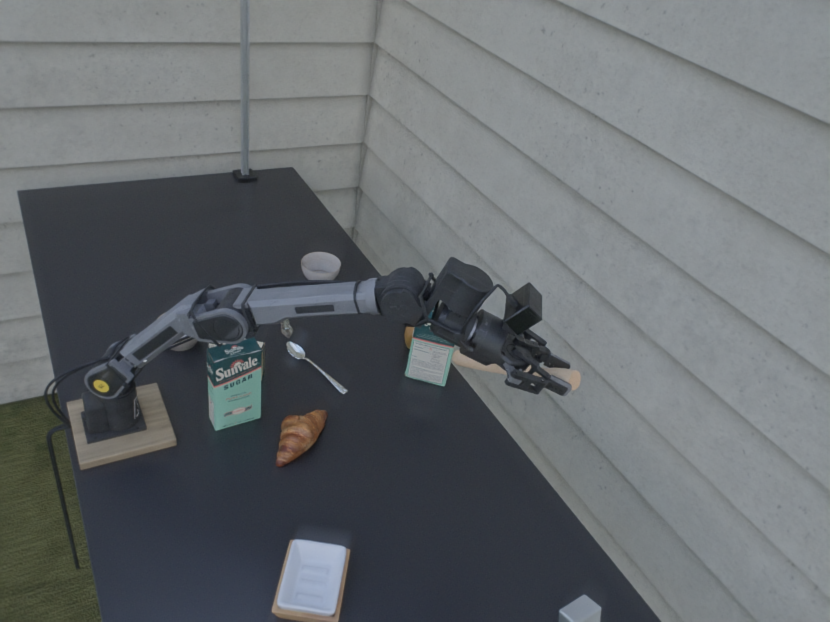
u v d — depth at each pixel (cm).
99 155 203.8
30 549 196.2
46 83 186.9
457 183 198.6
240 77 210.7
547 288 170.7
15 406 236.5
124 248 176.6
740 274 123.1
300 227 197.5
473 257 198.3
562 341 170.6
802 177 110.7
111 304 158.2
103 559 108.7
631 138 140.5
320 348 156.5
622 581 119.1
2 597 184.5
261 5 201.8
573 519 128.1
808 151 109.6
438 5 189.4
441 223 210.5
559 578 117.7
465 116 189.6
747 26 114.3
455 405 147.9
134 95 198.8
